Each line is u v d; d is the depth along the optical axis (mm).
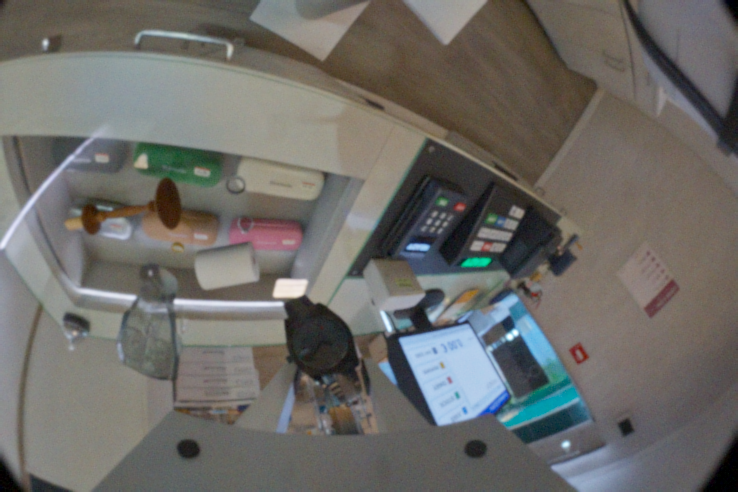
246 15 663
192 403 1147
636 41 395
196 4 540
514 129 1593
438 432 51
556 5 642
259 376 3680
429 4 188
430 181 359
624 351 1192
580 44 794
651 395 780
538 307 2106
